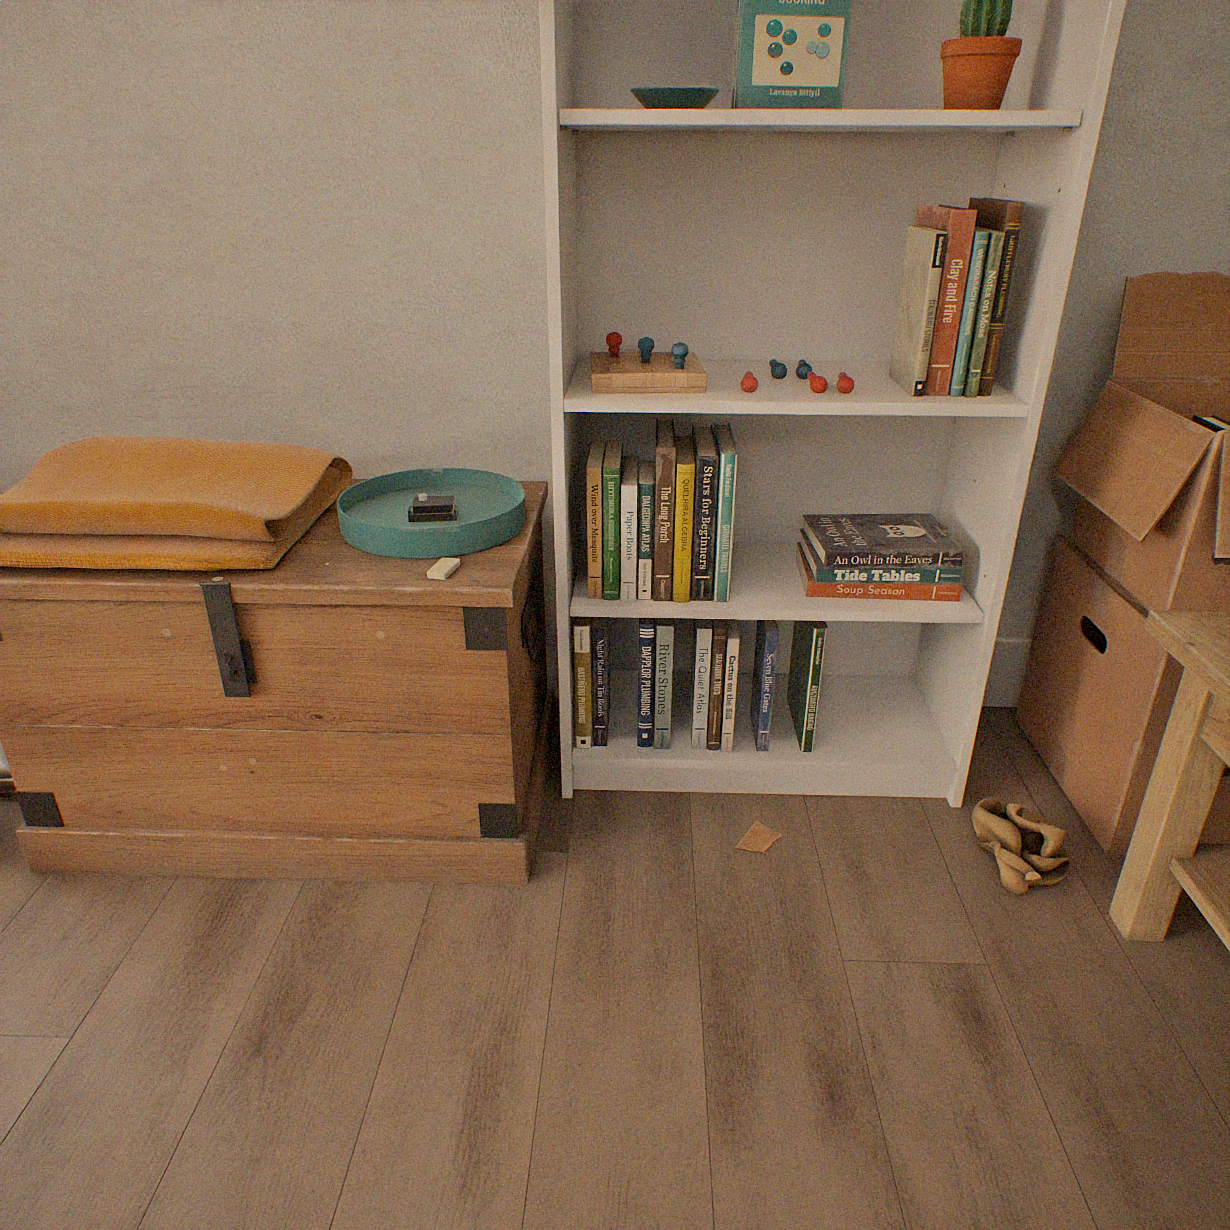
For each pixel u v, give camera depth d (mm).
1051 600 1513
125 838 1264
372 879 1282
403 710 1172
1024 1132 957
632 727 1499
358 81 1304
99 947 1177
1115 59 1262
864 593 1344
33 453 1562
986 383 1195
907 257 1231
